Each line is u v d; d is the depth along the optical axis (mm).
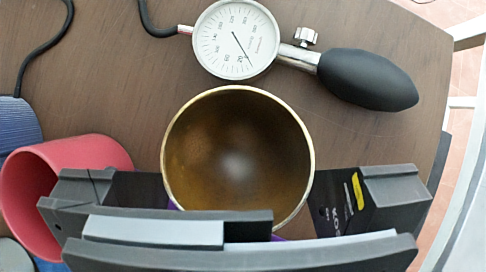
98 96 227
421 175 226
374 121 223
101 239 67
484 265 229
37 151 132
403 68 218
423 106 220
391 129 223
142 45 222
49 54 225
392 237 66
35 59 225
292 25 218
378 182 92
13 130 184
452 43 213
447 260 230
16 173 151
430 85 218
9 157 133
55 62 225
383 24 215
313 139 226
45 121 231
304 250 65
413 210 84
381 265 64
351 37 217
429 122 222
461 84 906
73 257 60
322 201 141
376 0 213
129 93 226
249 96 166
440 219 963
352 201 102
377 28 215
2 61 227
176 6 218
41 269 244
